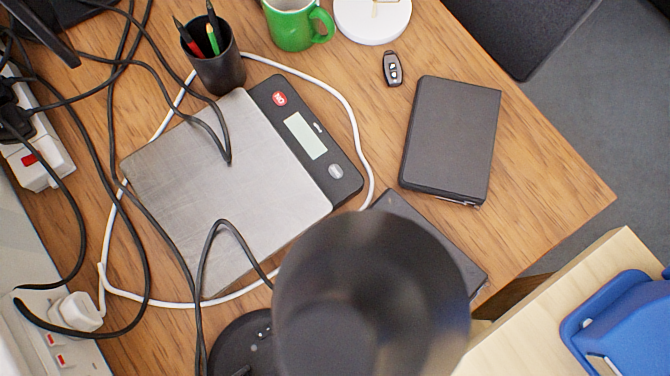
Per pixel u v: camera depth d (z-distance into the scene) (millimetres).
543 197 614
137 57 667
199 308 515
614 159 1416
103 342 559
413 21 688
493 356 501
